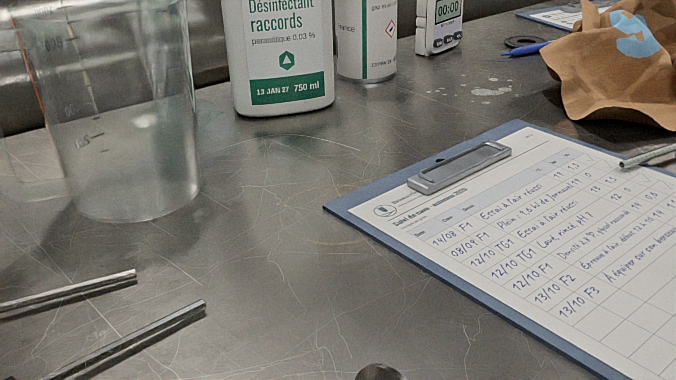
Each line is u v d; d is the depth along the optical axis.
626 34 0.589
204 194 0.478
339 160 0.521
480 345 0.330
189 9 0.817
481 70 0.702
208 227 0.438
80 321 0.356
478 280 0.372
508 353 0.324
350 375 0.315
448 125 0.575
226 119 0.603
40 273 0.397
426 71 0.705
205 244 0.420
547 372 0.312
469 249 0.399
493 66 0.713
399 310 0.356
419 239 0.411
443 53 0.759
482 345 0.330
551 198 0.451
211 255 0.408
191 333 0.345
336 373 0.316
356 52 0.662
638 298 0.353
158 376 0.318
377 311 0.356
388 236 0.416
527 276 0.374
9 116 0.713
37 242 0.428
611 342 0.324
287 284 0.380
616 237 0.406
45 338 0.345
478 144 0.511
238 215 0.450
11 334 0.349
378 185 0.476
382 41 0.659
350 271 0.389
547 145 0.525
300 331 0.344
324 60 0.594
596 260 0.385
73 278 0.392
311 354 0.328
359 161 0.518
